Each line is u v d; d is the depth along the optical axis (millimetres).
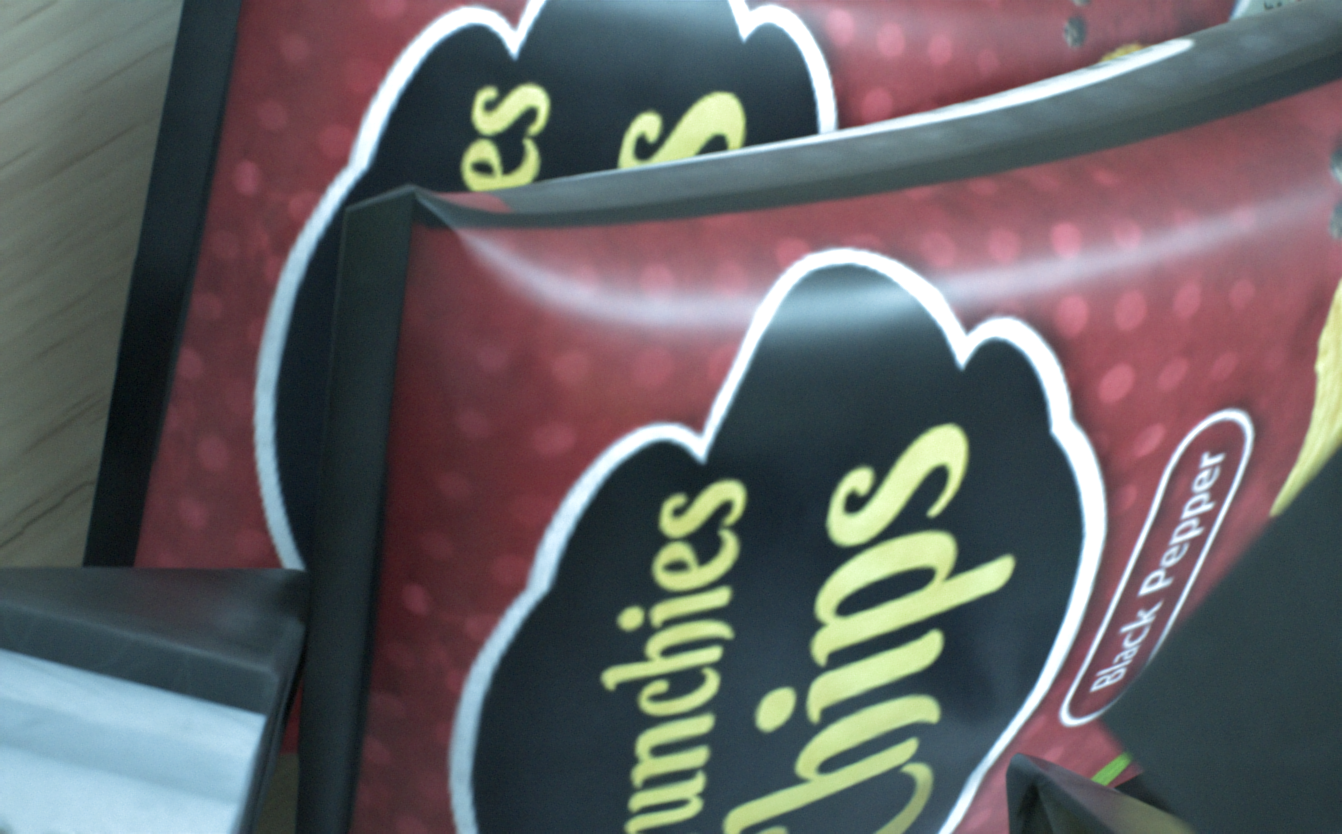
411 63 238
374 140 241
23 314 269
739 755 240
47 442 276
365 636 226
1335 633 92
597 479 209
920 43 269
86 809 182
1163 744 95
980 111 242
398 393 207
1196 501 252
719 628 226
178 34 237
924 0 270
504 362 201
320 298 247
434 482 210
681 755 236
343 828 242
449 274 198
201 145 244
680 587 220
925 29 269
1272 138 244
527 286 199
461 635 220
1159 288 232
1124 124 241
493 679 223
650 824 241
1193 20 300
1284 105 248
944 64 271
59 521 281
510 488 209
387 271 197
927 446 224
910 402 220
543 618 218
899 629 239
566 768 232
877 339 216
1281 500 264
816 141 231
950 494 229
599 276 203
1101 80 250
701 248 209
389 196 193
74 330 273
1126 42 291
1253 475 256
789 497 219
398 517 215
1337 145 247
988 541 237
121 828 181
